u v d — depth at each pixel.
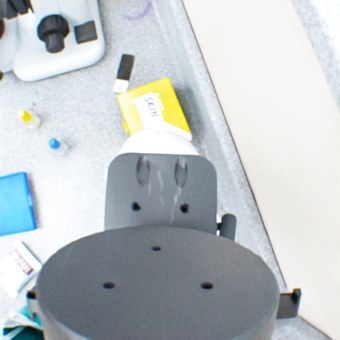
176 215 0.138
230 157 0.503
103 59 0.587
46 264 0.077
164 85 0.529
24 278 0.472
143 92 0.520
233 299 0.073
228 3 0.364
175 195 0.140
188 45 0.520
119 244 0.094
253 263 0.091
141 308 0.066
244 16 0.337
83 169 0.547
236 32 0.371
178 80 0.610
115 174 0.138
